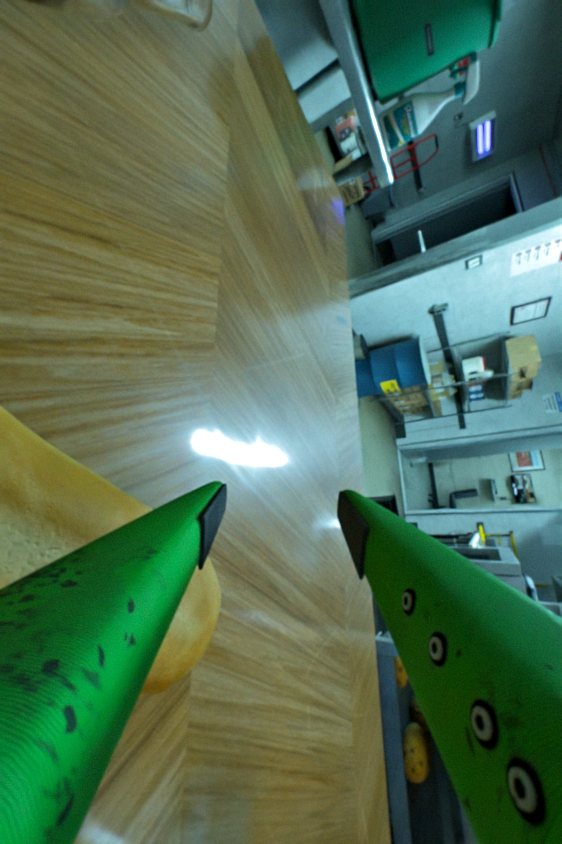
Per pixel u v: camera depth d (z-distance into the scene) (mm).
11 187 147
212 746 192
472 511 4228
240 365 277
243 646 227
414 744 692
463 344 3485
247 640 231
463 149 4812
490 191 5152
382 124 1021
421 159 4933
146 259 207
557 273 2562
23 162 153
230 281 285
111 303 181
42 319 149
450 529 4309
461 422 4513
